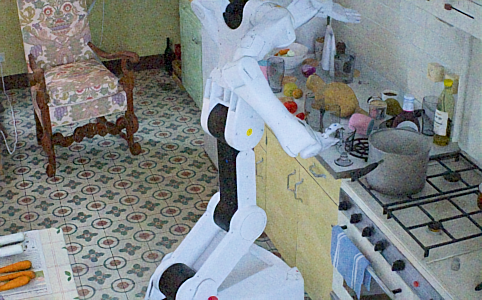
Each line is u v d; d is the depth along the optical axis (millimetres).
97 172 4545
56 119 4342
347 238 2628
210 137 4441
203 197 4267
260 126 2694
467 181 2698
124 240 3867
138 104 5497
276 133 2307
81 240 3864
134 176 4496
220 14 2582
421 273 2227
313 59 3733
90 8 5560
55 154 4771
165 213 4111
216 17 2603
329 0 2925
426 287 2200
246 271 3123
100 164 4640
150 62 6142
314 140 2318
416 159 2456
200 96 5116
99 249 3790
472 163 2747
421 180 2522
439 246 2262
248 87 2200
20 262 2367
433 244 2328
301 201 3173
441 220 2387
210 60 4168
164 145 4874
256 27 2281
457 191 2569
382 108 2990
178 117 5276
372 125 2992
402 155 2439
